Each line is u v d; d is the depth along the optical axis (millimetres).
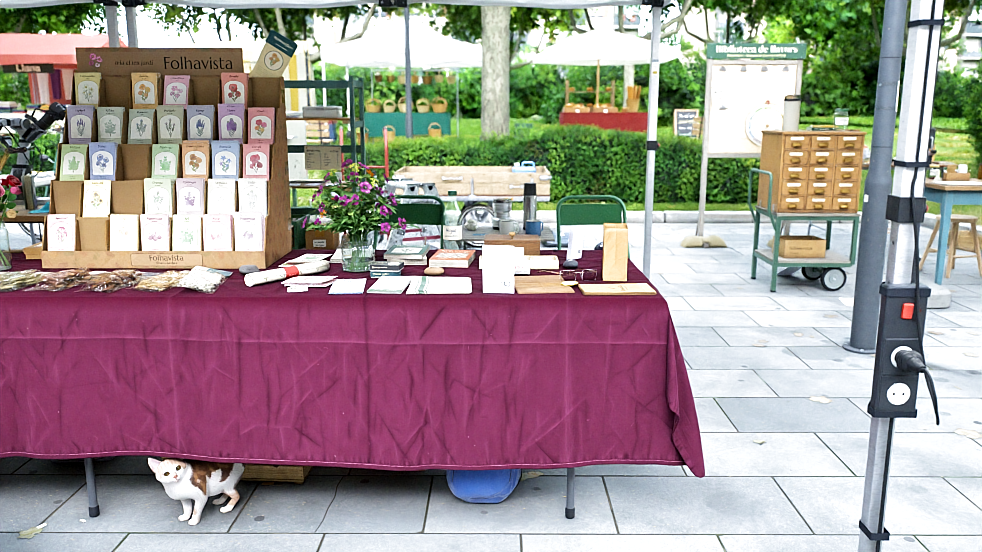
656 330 2349
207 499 2534
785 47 7339
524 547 2411
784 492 2759
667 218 9122
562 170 9785
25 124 4504
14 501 2687
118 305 2339
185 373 2372
